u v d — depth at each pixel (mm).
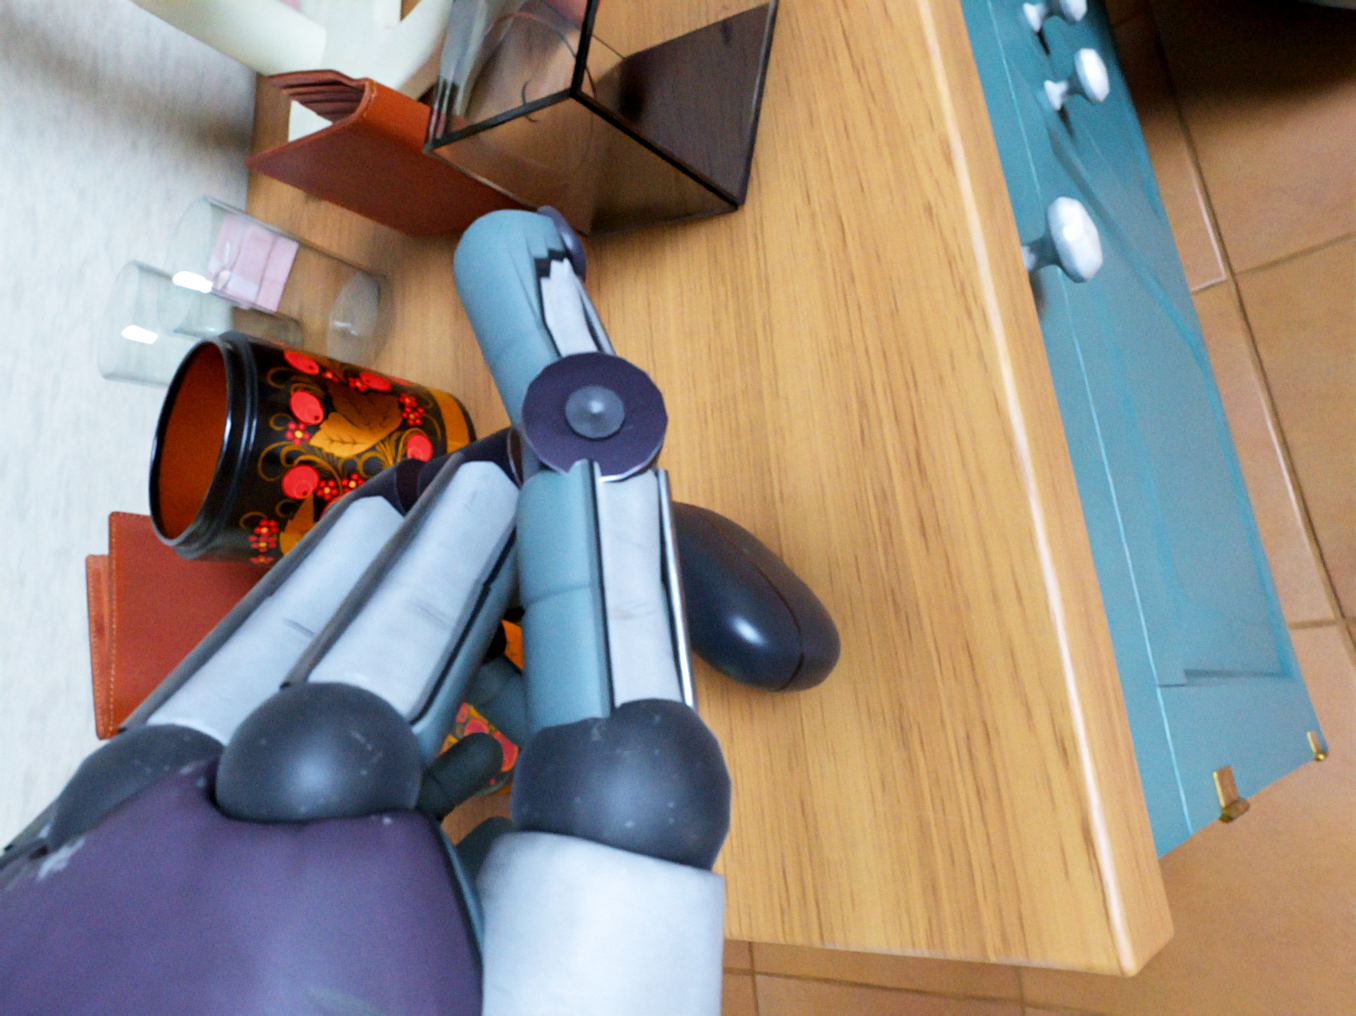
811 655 204
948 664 210
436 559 96
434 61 416
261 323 554
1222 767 411
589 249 333
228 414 291
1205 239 989
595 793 76
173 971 60
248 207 609
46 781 456
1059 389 347
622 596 88
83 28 575
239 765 69
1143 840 200
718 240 286
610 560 88
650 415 94
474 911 71
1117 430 416
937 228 231
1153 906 193
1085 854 183
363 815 70
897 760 215
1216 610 520
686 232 297
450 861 71
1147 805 297
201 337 581
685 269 295
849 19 263
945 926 200
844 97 260
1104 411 404
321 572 110
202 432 355
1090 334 425
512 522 109
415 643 84
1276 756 545
